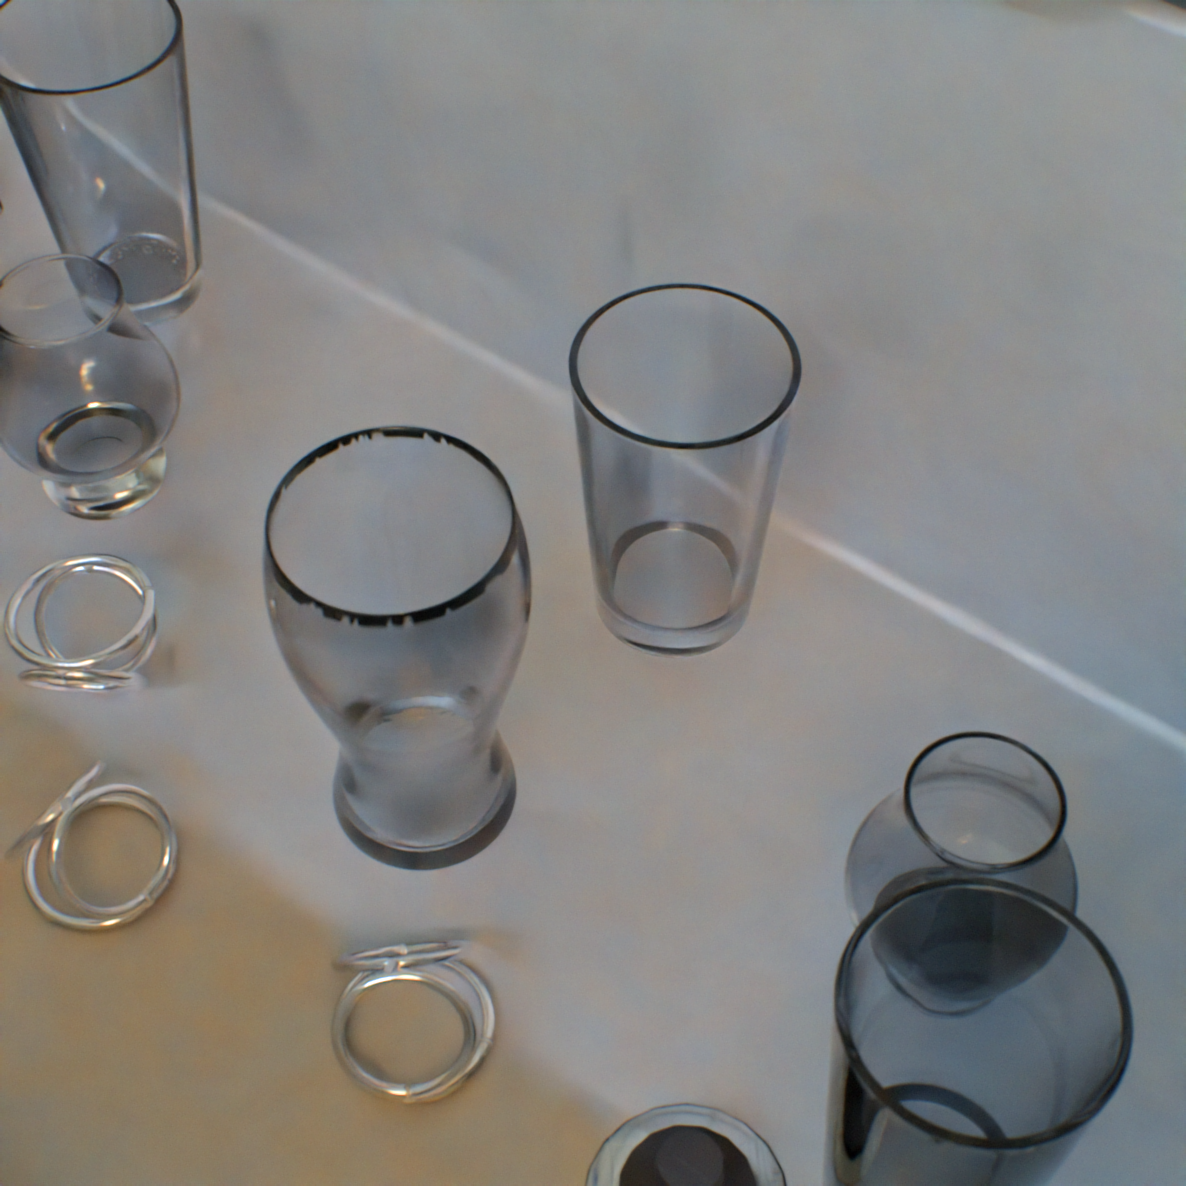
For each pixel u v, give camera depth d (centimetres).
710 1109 68.7
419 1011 71.0
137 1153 67.6
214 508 85.7
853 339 75.2
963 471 76.2
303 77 86.3
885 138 67.4
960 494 77.2
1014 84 62.4
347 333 92.4
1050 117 62.4
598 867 74.7
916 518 79.9
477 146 81.8
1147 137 60.5
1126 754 78.0
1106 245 64.4
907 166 67.6
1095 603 76.4
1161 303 64.5
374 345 92.0
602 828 75.8
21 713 78.9
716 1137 67.1
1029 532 76.1
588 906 73.7
